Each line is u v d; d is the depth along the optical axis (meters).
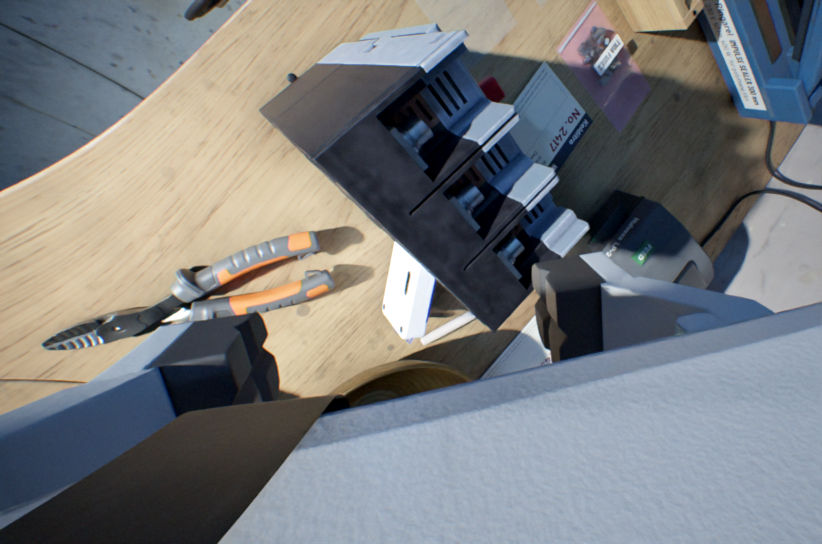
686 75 0.703
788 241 0.842
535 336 0.672
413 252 0.247
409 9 0.454
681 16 0.541
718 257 0.907
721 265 0.894
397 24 0.451
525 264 0.310
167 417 0.066
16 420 0.058
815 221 0.833
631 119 0.664
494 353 0.640
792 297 0.782
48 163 0.974
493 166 0.299
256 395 0.075
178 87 0.370
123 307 0.391
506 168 0.302
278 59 0.403
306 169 0.441
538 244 0.313
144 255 0.388
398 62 0.251
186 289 0.393
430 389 0.574
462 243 0.262
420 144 0.241
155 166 0.375
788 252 0.831
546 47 0.552
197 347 0.069
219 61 0.380
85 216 0.365
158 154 0.374
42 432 0.057
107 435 0.061
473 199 0.267
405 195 0.235
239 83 0.392
